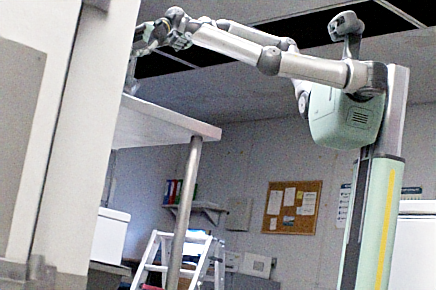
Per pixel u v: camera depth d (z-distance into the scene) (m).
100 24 1.936
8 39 1.725
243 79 7.616
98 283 2.508
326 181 8.006
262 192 8.649
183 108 9.084
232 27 3.358
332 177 7.960
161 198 9.501
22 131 1.738
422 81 6.781
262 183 8.685
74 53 1.886
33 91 1.759
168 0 5.965
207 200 9.292
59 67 1.806
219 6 5.917
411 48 6.074
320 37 6.158
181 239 2.585
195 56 7.137
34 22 1.770
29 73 1.755
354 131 2.859
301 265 7.962
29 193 1.743
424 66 6.411
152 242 5.255
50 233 1.822
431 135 7.193
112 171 8.530
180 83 8.107
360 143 2.913
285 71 2.716
